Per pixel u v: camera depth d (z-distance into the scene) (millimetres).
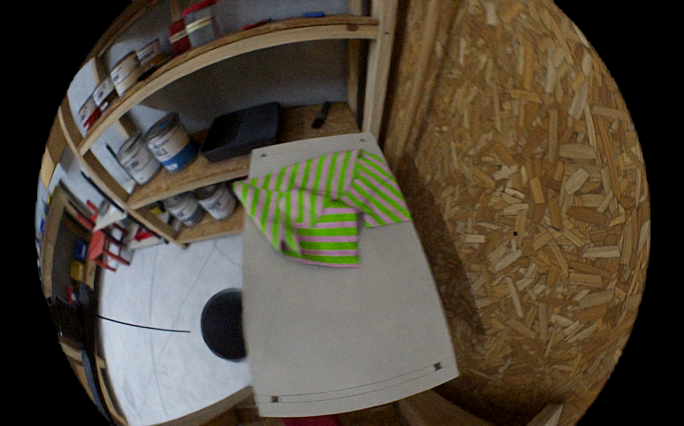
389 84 499
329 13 432
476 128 247
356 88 689
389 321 244
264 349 222
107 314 669
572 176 110
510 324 219
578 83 52
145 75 209
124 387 403
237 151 584
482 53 168
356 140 420
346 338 233
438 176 390
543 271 165
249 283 267
